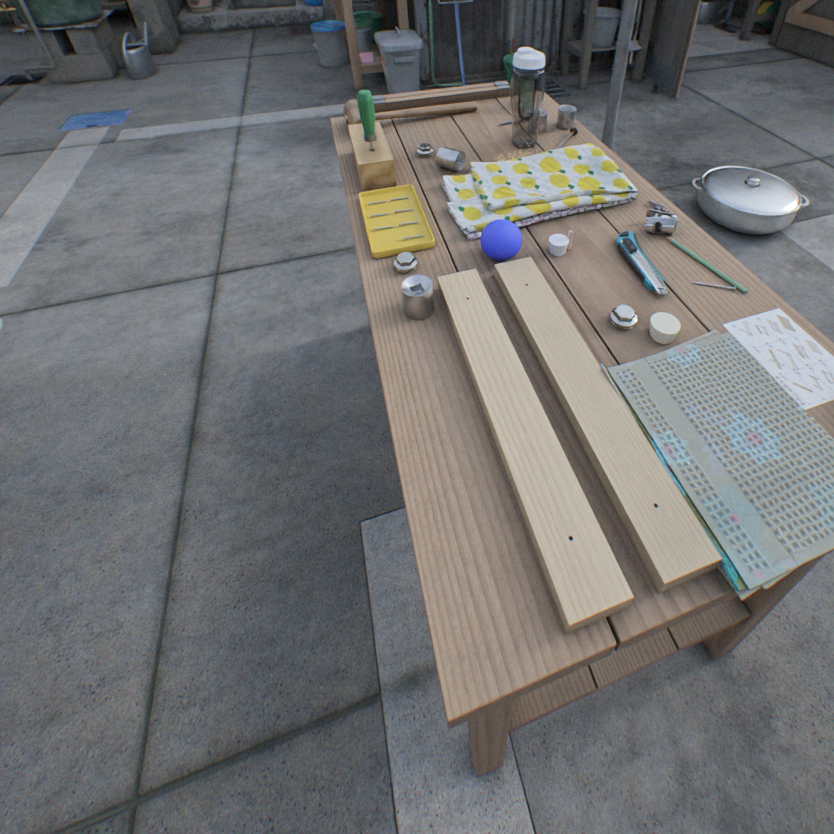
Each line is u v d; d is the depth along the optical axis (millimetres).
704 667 993
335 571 1124
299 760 887
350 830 823
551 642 431
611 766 883
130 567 1128
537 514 493
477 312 715
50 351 1625
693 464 549
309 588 1098
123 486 1275
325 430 1404
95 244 2082
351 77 3730
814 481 534
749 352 688
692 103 3358
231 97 3397
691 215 2280
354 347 1646
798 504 515
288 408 1460
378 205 974
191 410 1453
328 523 1206
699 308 757
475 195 991
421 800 850
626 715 936
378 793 856
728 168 2325
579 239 895
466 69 3629
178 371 1564
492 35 3537
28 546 1162
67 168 2597
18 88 3517
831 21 3875
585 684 779
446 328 722
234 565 1133
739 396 620
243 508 1233
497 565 478
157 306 1793
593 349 692
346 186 1038
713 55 4216
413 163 1120
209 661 996
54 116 3127
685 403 611
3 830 821
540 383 646
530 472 527
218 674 980
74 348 1636
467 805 846
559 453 544
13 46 4295
